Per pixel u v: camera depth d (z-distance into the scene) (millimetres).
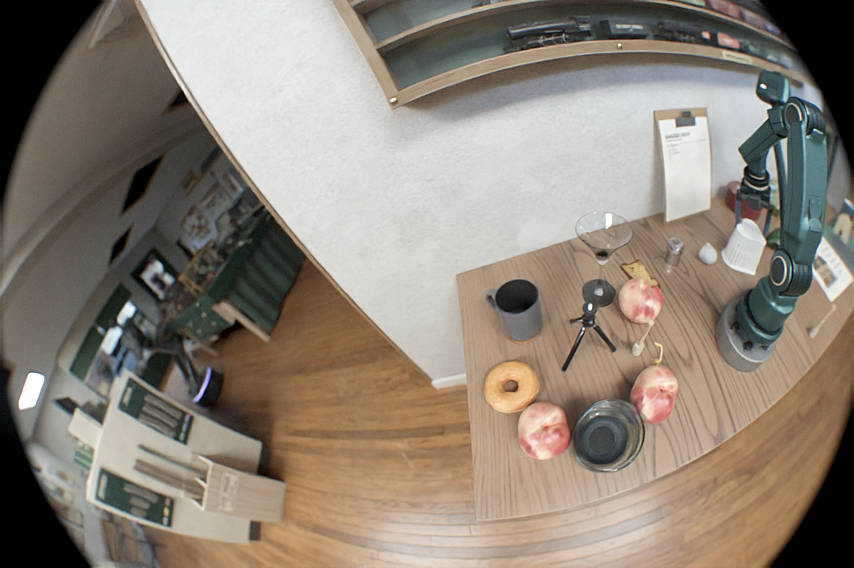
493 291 505
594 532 568
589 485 279
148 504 432
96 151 610
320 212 589
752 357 198
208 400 1991
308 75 351
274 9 227
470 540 744
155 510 451
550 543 616
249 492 946
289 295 2797
